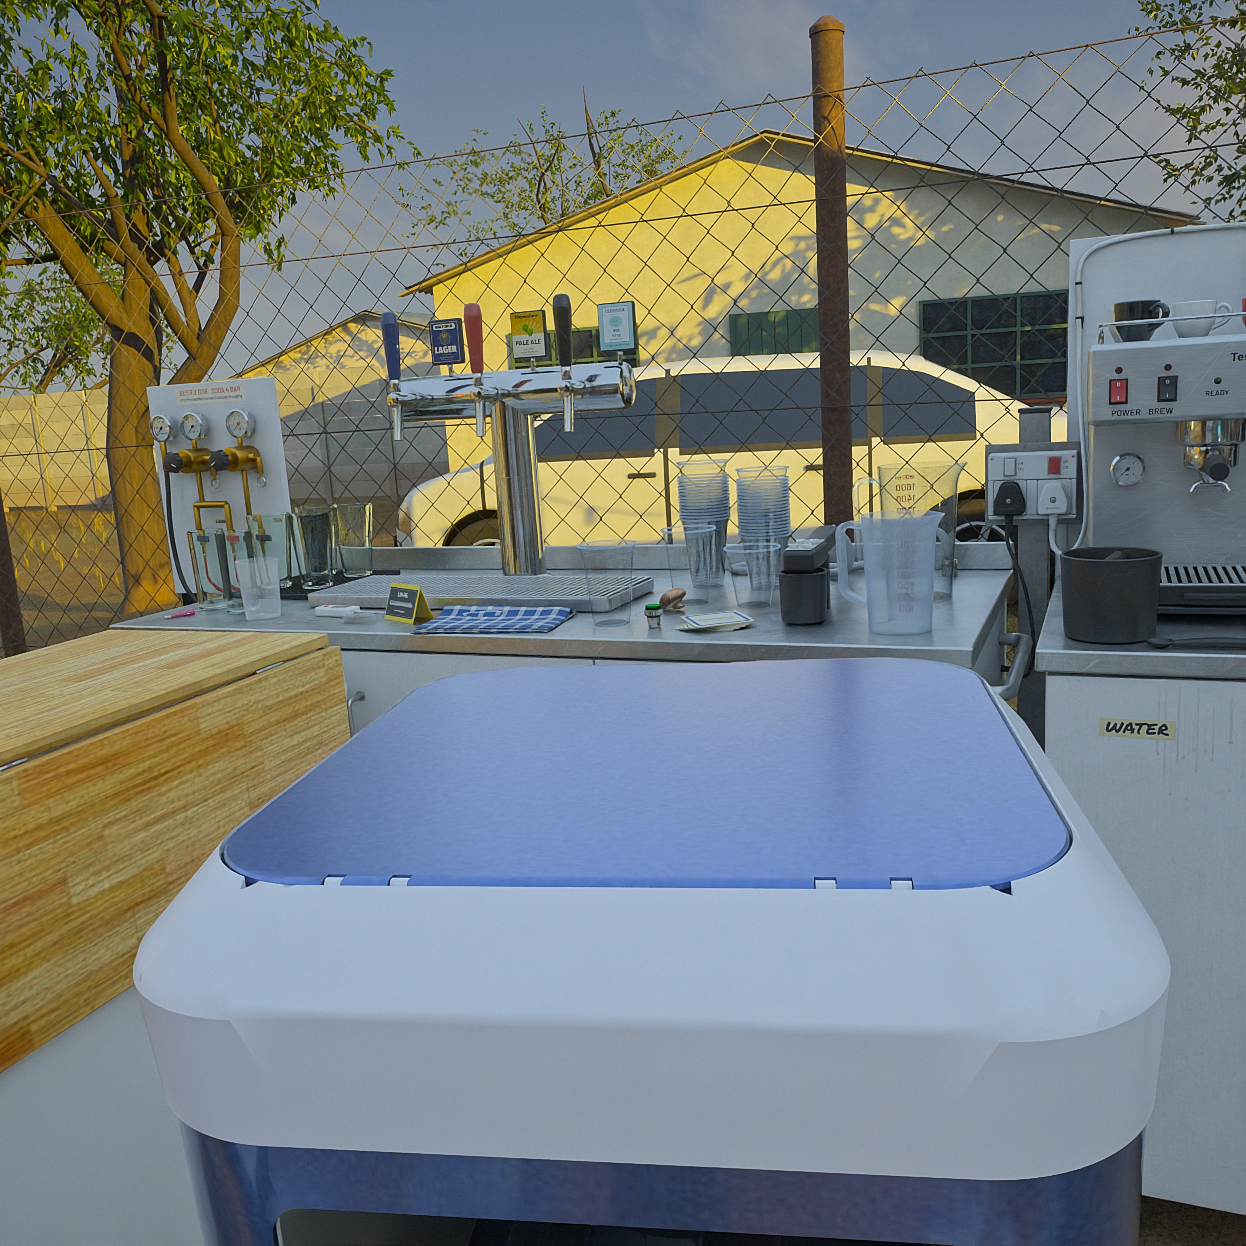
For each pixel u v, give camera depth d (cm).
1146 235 185.6
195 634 183.6
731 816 40.9
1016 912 33.6
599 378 208.0
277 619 203.3
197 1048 36.0
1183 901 146.1
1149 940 34.8
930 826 38.8
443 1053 34.5
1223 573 159.4
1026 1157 32.5
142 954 38.7
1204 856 144.0
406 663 185.4
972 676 57.7
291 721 165.9
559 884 36.1
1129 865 147.8
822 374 221.5
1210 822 142.8
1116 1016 32.1
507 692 60.4
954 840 37.5
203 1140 37.8
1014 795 41.1
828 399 221.3
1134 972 33.3
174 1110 38.3
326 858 39.4
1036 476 190.8
